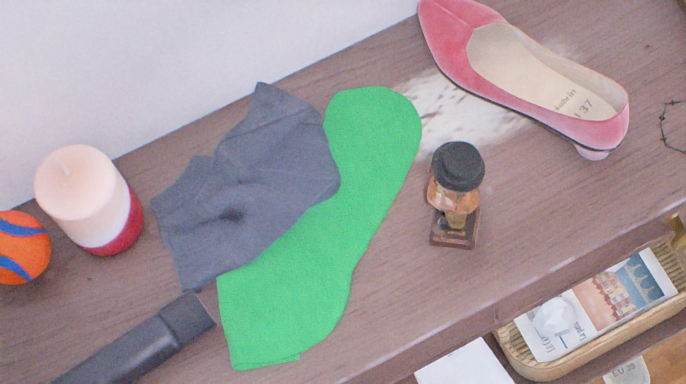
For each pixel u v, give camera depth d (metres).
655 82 1.052
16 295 0.991
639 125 1.039
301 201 0.987
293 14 0.997
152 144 1.033
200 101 1.039
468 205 0.934
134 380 0.958
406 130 1.034
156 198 1.014
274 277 0.991
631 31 1.067
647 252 1.644
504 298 0.997
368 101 1.042
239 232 0.991
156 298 0.991
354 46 1.062
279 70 1.060
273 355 0.971
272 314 0.981
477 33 1.057
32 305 0.989
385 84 1.051
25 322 0.984
